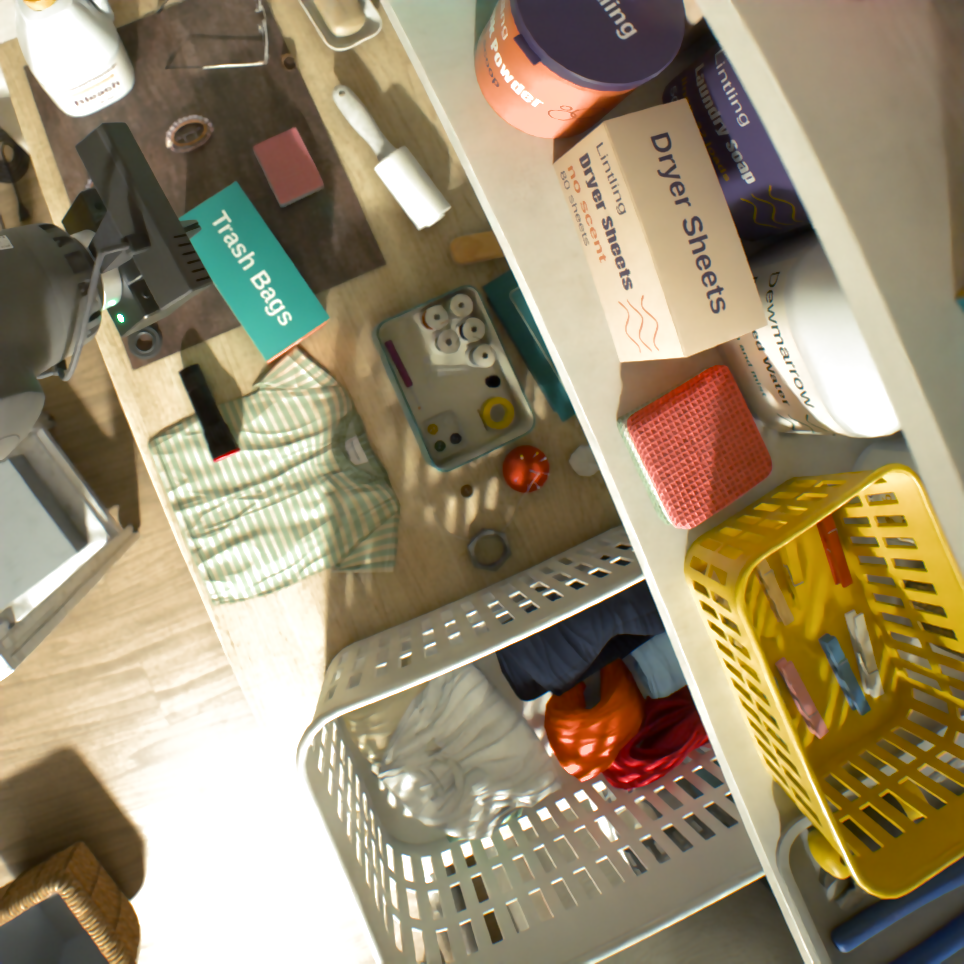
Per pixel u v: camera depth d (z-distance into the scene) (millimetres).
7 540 1556
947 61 258
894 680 522
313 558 931
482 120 629
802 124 251
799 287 476
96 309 540
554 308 596
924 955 466
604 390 582
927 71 257
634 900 651
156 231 482
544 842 776
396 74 1074
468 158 622
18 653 919
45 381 1875
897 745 490
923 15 263
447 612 916
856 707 510
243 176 1038
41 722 1688
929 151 250
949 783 503
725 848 665
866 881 400
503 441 919
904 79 256
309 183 1018
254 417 970
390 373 947
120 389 979
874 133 251
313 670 903
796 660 528
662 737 811
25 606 1617
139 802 1646
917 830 426
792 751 436
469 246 988
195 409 948
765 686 447
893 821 439
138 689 1712
